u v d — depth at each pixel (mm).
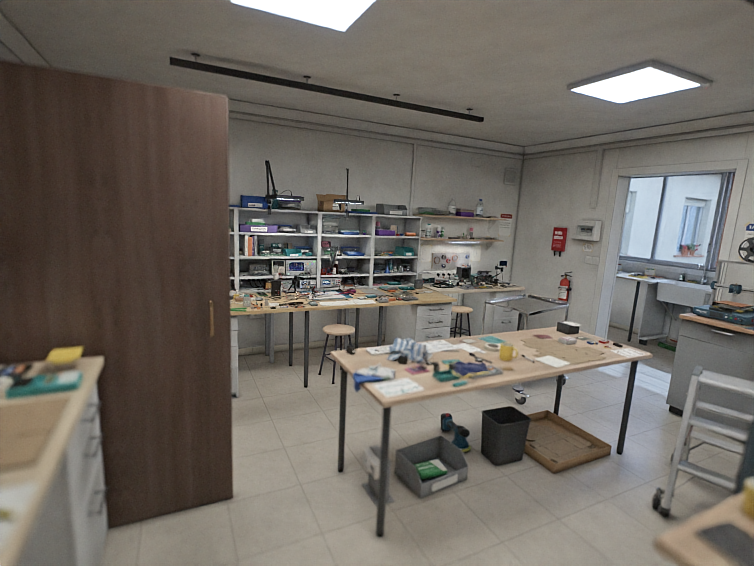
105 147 1698
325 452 2698
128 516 2003
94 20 2278
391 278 4994
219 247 1965
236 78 3188
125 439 1934
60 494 1309
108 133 1694
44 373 1577
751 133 3386
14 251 1629
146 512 2038
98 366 1670
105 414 1878
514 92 3173
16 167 1586
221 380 2084
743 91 2878
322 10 1952
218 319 2024
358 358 2338
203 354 2022
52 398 1371
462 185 5239
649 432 3183
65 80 1604
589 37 2168
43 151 1613
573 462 2666
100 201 1724
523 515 2218
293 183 4289
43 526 1304
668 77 2586
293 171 4267
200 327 1993
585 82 2801
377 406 3375
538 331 3108
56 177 1645
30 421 1225
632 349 2778
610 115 3695
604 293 4661
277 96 3644
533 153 5442
